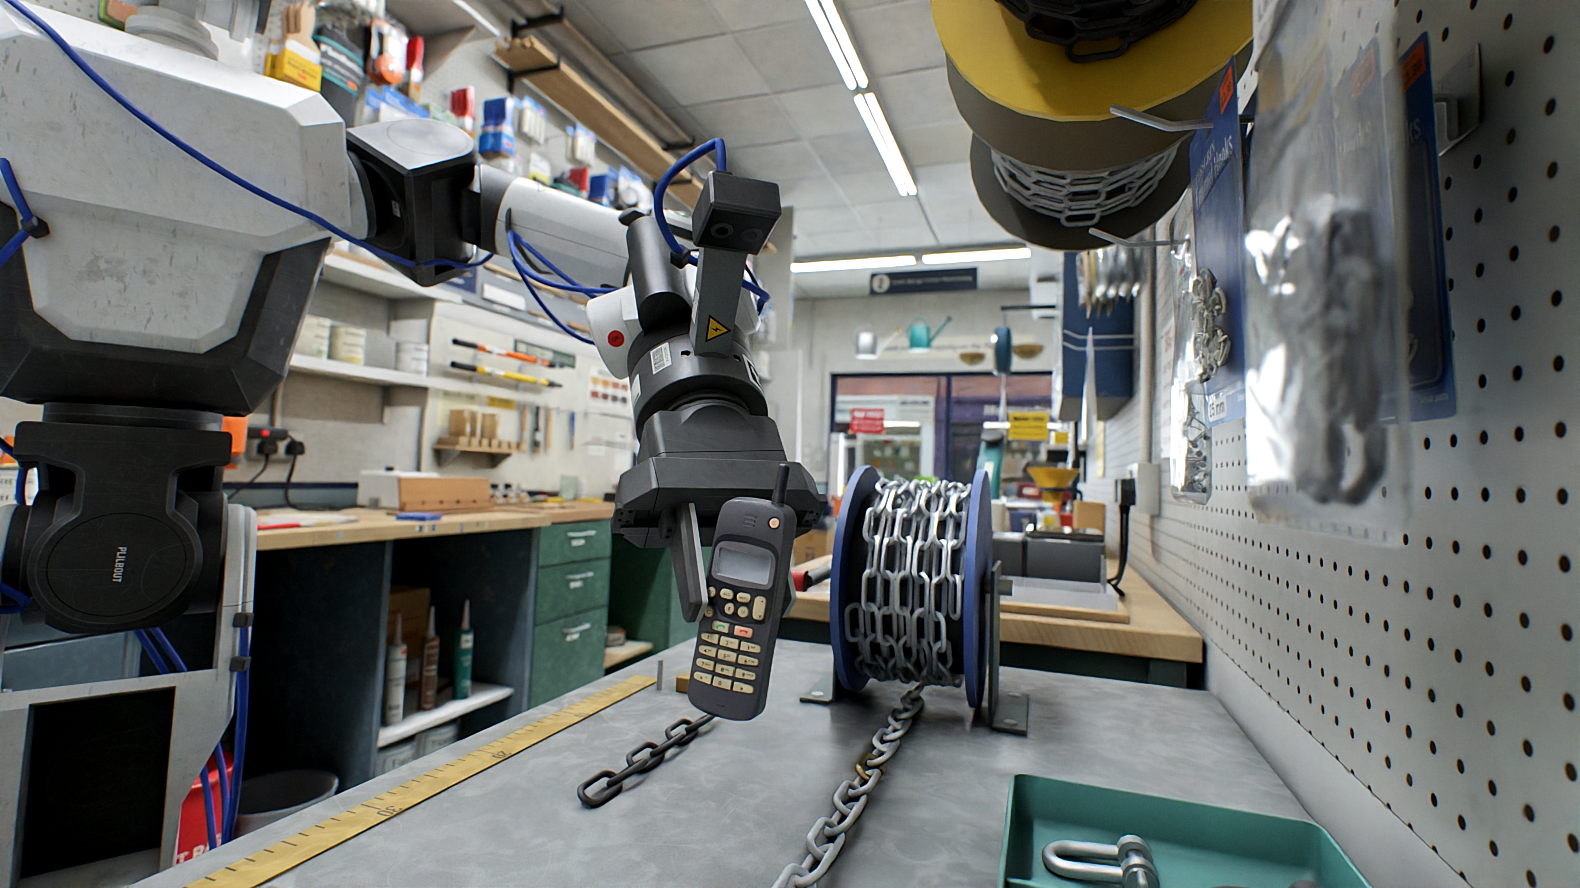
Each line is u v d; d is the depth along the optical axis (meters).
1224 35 0.462
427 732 2.217
